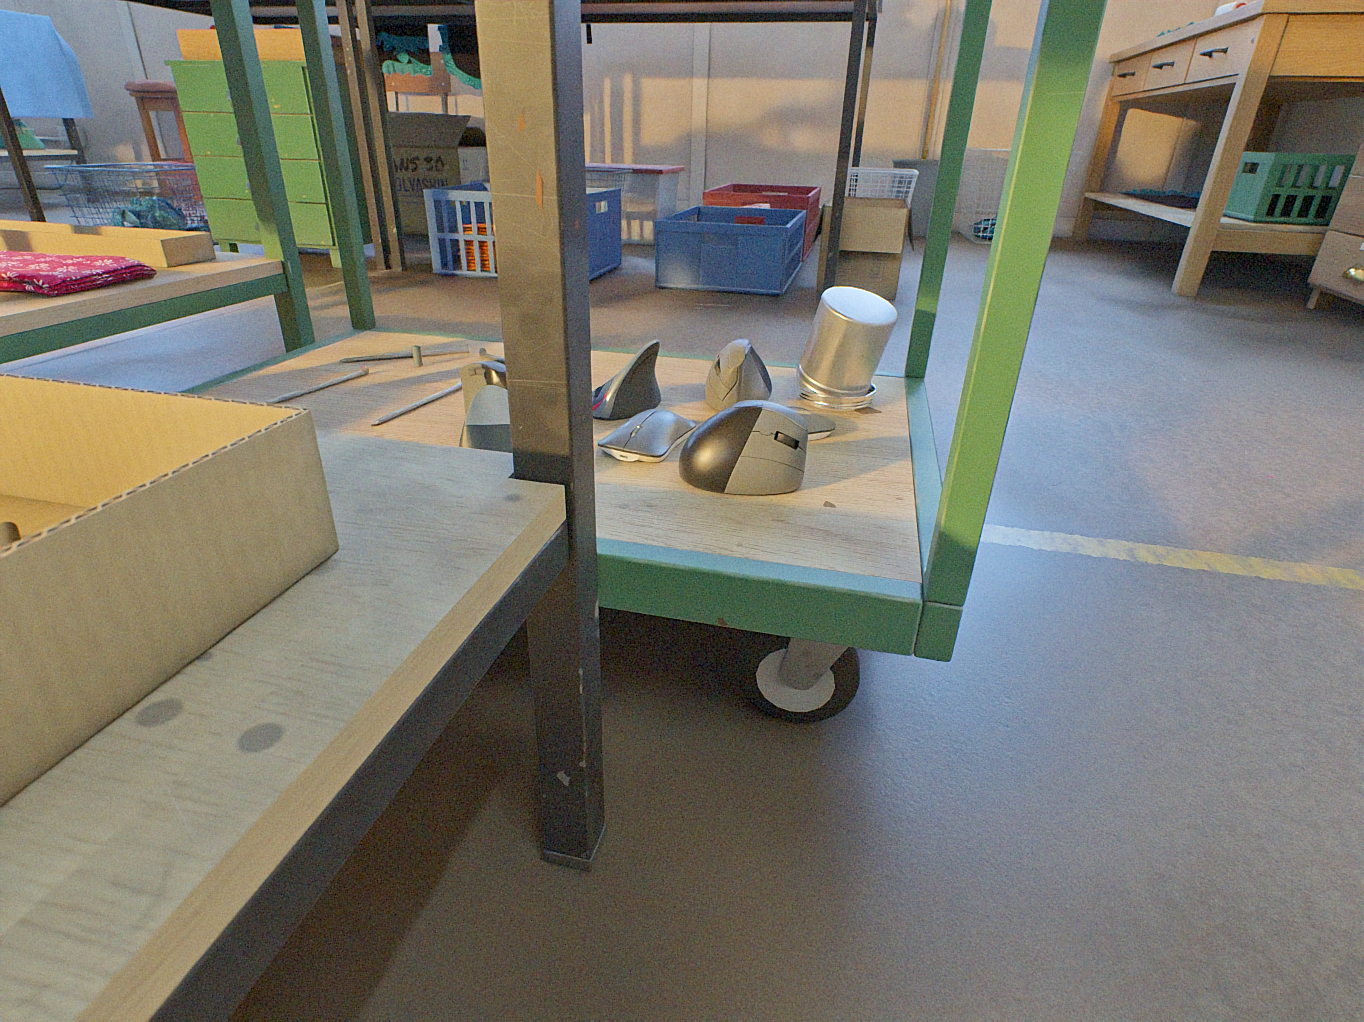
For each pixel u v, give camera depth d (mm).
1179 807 552
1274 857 515
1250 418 1347
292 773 199
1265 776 581
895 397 869
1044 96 354
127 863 174
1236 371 1626
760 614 520
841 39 3736
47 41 3923
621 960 440
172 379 1407
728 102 3977
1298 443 1238
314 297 2099
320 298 2089
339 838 219
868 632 506
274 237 1054
